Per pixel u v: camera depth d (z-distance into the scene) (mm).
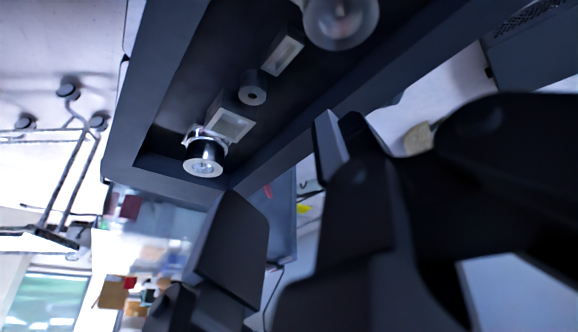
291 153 119
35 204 3296
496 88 479
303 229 1143
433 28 70
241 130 107
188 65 92
